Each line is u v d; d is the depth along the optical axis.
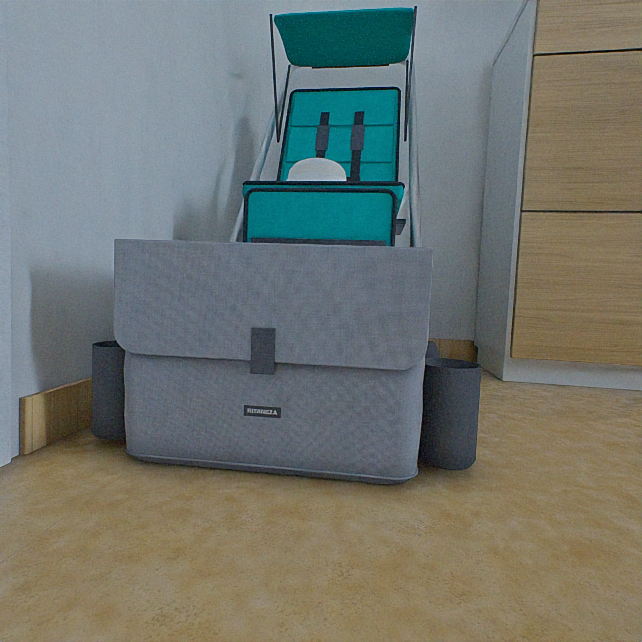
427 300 0.440
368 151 1.112
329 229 0.788
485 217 1.343
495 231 1.223
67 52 0.574
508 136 1.149
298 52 1.220
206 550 0.348
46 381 0.562
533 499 0.461
